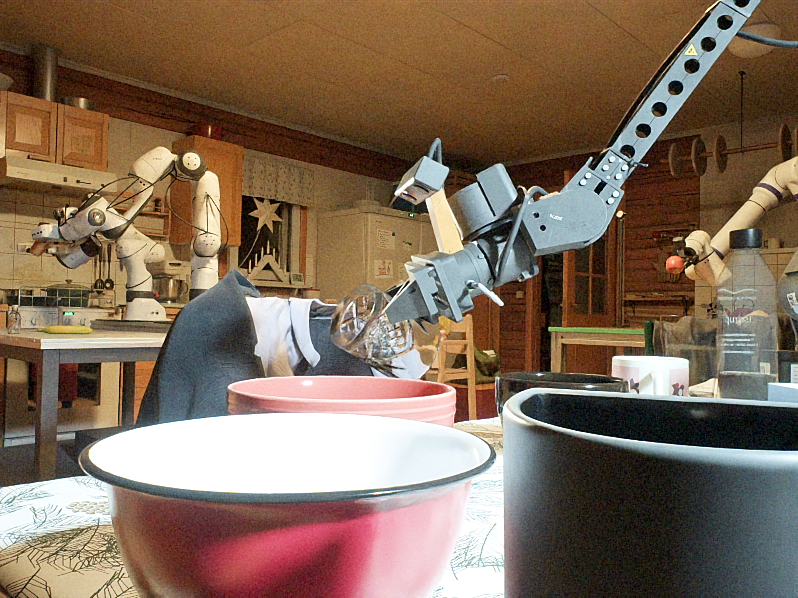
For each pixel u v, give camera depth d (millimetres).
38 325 3562
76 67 4260
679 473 97
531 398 166
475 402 4073
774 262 4887
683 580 97
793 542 94
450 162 6771
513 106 4947
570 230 683
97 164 4050
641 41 3753
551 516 112
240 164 4784
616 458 102
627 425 166
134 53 4080
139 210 2657
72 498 430
